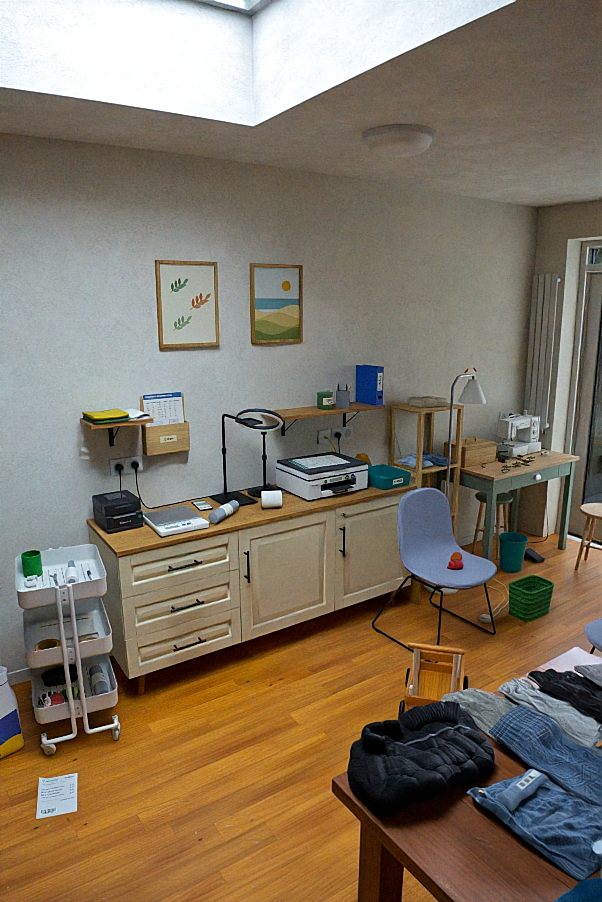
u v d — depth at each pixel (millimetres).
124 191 2829
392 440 4059
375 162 3145
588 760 1397
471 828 1238
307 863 1982
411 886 1890
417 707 1536
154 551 2725
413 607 3766
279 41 2266
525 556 4488
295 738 2602
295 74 2210
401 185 3742
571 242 4394
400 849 1195
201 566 2884
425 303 4045
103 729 2520
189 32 2274
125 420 2816
